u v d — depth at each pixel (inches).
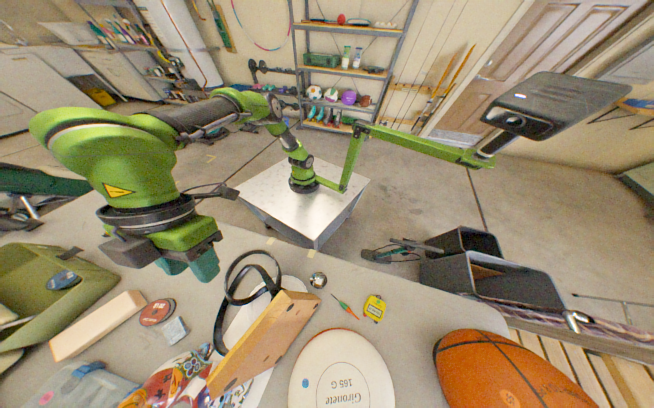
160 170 5.59
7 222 20.81
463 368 11.64
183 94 108.44
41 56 84.81
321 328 17.54
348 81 83.41
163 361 15.41
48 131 3.96
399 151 90.48
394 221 58.81
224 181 69.07
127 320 17.28
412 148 14.54
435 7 55.35
